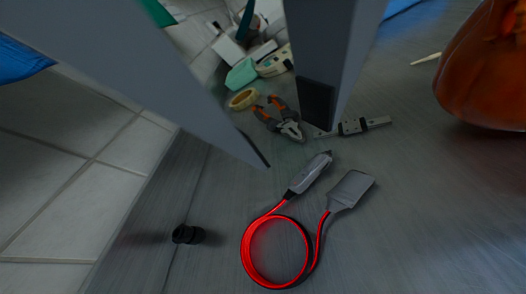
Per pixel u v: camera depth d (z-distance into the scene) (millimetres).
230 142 51
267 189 244
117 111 331
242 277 184
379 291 123
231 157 356
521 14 67
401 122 196
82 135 269
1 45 170
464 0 268
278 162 267
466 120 129
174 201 305
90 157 264
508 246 105
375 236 144
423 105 194
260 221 207
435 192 140
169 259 256
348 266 141
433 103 189
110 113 319
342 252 149
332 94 62
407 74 236
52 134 243
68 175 234
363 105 245
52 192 216
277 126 304
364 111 237
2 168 196
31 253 183
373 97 244
